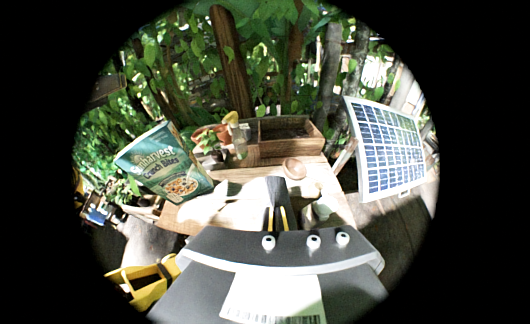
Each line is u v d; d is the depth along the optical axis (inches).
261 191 14.89
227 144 23.39
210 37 17.31
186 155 10.33
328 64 16.45
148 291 4.85
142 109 27.00
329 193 12.94
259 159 19.22
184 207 14.47
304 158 17.93
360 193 14.77
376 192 13.57
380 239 22.81
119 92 15.20
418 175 10.87
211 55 17.06
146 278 7.07
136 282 5.26
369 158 14.32
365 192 13.92
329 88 21.24
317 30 13.19
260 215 10.49
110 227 37.07
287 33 12.51
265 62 22.28
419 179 10.67
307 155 18.03
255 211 13.06
